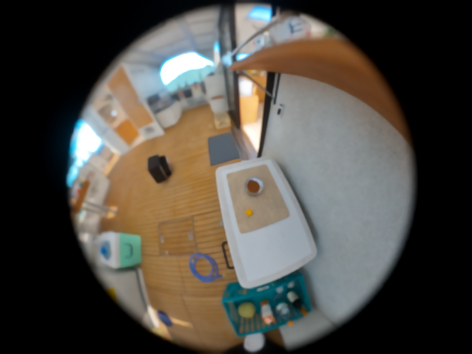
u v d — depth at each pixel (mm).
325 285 214
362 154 118
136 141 1888
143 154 1407
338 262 186
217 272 547
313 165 313
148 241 623
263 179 457
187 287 447
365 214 120
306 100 227
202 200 891
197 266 571
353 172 155
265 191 424
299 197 454
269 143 644
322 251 291
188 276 509
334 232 235
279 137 496
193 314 283
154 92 1326
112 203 793
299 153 377
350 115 114
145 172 1124
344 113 128
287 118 370
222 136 1423
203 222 780
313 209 356
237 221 360
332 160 221
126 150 1600
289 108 328
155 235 671
